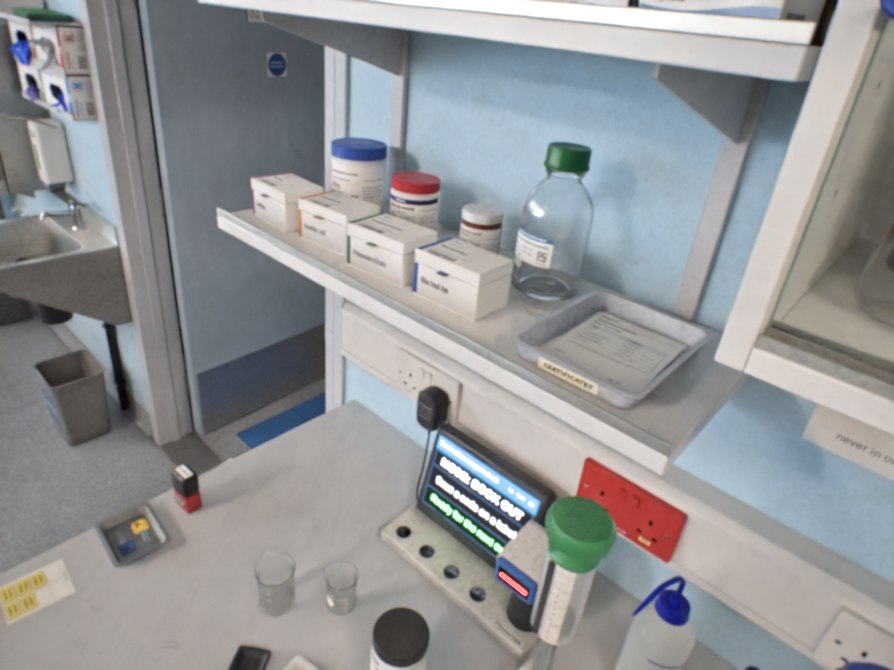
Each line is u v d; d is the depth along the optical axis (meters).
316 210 0.796
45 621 0.789
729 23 0.360
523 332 0.600
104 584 0.846
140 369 2.301
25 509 2.047
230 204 2.165
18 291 1.863
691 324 0.650
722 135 0.638
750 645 0.794
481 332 0.637
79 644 0.766
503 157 0.843
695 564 0.753
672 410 0.537
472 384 0.942
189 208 2.049
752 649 0.794
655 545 0.776
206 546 0.919
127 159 1.881
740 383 0.609
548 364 0.566
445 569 0.889
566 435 0.842
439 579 0.876
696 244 0.679
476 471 0.905
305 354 2.746
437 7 0.505
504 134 0.830
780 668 0.773
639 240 0.738
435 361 0.990
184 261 2.107
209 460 2.336
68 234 2.099
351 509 1.012
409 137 0.957
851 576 0.651
